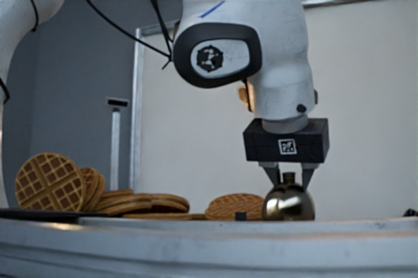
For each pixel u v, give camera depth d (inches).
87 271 9.57
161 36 71.85
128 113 78.93
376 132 55.29
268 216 23.86
